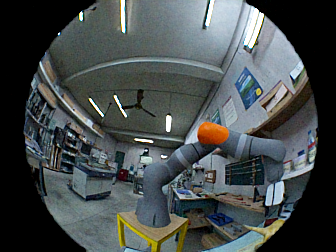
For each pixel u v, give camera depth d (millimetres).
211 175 1345
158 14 602
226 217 636
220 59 1229
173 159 529
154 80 1900
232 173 906
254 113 687
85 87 1908
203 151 527
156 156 6408
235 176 833
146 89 2156
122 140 6575
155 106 2747
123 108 2377
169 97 2363
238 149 350
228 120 1201
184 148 526
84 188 1063
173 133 4393
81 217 421
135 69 1395
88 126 3001
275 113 302
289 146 244
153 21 723
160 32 926
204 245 440
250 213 374
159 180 499
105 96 2370
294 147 191
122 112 3155
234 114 1057
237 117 989
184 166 507
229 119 1176
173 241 623
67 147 1943
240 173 765
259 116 615
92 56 1098
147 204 442
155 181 487
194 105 2535
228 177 961
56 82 1021
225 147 395
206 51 1160
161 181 505
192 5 398
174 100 2448
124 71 1415
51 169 844
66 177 1310
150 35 972
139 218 388
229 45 913
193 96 2235
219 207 895
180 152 521
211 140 431
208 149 517
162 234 271
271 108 346
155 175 503
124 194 2562
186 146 538
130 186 4131
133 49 1199
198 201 987
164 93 2249
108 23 546
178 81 1880
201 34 885
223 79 1325
